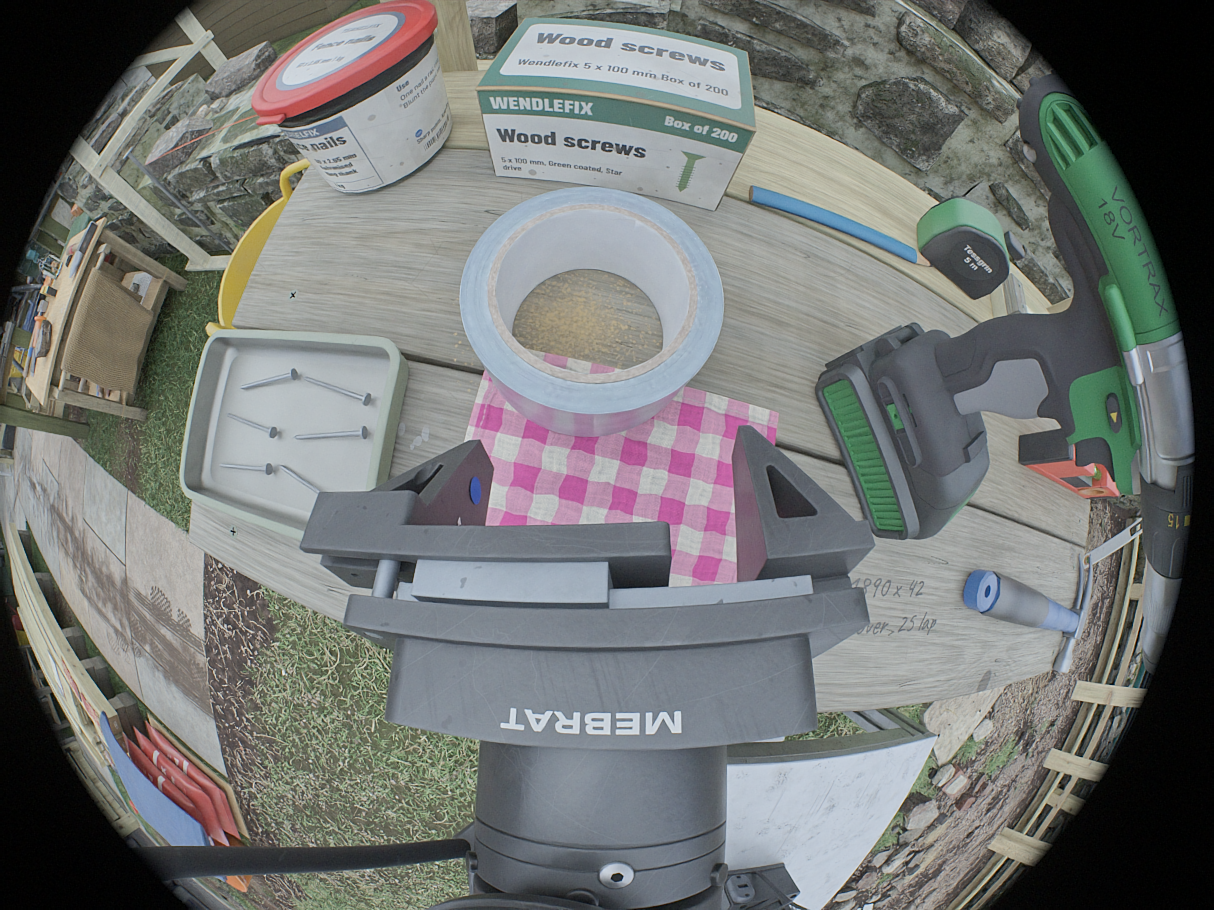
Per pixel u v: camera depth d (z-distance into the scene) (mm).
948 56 140
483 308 155
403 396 198
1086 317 53
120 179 332
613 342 211
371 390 200
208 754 749
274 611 824
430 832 786
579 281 213
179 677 772
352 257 210
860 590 65
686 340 157
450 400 205
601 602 74
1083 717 767
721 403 208
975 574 198
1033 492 218
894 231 227
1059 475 202
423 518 95
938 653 203
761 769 326
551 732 62
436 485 107
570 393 152
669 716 61
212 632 806
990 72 120
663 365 155
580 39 148
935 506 152
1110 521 979
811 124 353
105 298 486
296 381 199
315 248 210
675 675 65
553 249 187
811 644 73
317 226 211
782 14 205
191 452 178
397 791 797
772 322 215
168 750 661
